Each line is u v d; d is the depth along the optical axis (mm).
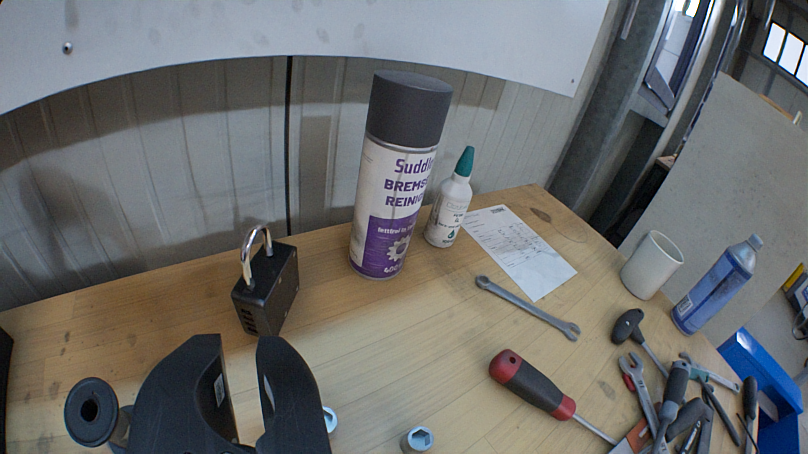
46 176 201
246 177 413
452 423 214
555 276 386
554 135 845
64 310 173
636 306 371
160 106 272
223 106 327
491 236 426
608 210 1794
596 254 456
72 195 243
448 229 362
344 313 279
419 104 199
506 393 242
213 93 307
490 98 590
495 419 221
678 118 2166
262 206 463
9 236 179
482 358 269
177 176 342
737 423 201
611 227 2427
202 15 139
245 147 382
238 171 399
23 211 188
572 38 349
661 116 1086
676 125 2294
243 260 185
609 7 577
